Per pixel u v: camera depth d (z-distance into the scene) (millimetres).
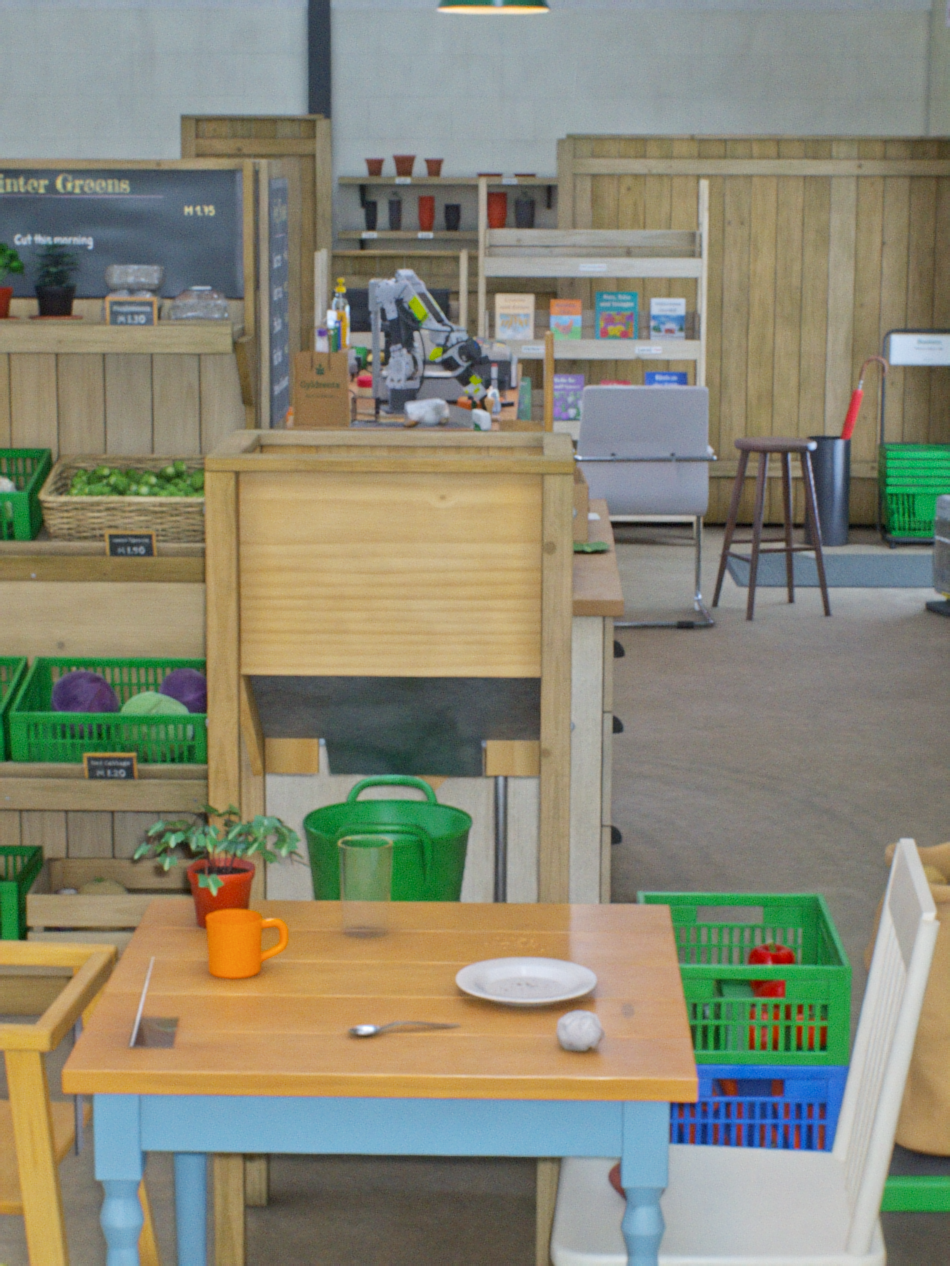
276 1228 4468
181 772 5431
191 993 3273
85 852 6147
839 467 12154
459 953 3440
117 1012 3199
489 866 5575
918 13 14572
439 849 4558
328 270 12580
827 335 12593
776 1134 4240
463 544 4036
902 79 14634
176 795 5433
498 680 4201
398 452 4353
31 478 5759
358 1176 4696
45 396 5969
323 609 4058
